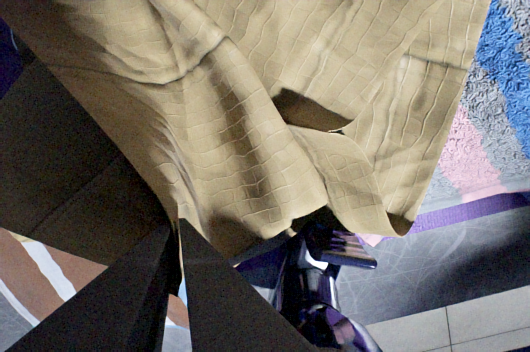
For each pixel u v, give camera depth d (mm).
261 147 143
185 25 131
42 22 130
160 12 136
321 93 145
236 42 145
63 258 235
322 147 154
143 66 157
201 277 72
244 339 57
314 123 143
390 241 233
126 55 154
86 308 61
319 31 131
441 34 116
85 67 124
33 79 162
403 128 143
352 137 152
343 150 150
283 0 128
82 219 124
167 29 151
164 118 142
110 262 104
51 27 131
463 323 1393
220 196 157
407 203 161
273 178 146
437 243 232
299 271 195
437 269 241
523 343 1429
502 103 121
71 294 249
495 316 1370
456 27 113
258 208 153
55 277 243
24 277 247
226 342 56
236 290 69
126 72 146
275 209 150
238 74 136
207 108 158
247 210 156
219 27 133
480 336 1420
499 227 225
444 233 229
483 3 106
